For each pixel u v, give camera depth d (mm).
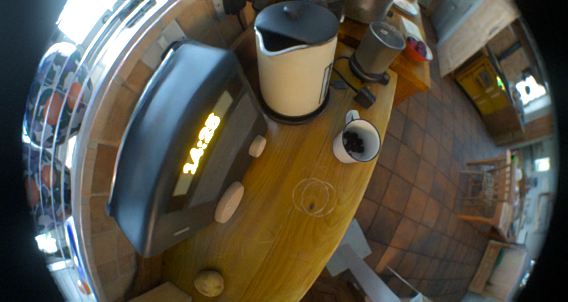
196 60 108
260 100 345
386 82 362
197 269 298
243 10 262
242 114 183
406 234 1080
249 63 367
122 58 82
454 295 811
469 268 894
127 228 83
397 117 1246
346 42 405
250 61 366
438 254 1018
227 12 212
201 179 154
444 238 1048
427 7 1568
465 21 590
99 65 102
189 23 169
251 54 350
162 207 100
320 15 152
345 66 388
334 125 360
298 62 178
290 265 309
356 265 749
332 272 1027
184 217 143
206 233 317
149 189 91
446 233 1058
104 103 91
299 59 173
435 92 1320
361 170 345
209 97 112
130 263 185
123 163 93
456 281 884
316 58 177
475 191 1125
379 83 382
